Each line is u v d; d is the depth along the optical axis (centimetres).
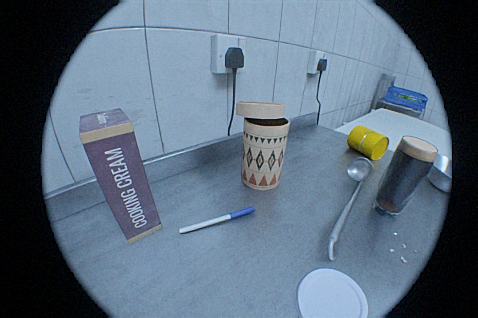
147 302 20.9
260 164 38.7
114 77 30.4
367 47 103.1
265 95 59.8
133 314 19.2
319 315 20.3
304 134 75.5
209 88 45.1
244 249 29.1
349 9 72.4
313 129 81.7
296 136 73.1
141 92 34.9
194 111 45.0
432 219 34.8
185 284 23.6
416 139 30.4
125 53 29.9
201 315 20.4
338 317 19.9
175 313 20.2
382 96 183.2
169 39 33.9
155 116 39.0
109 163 21.4
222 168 49.8
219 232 31.7
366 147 57.1
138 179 25.0
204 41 38.9
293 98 71.2
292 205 38.5
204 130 49.4
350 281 23.9
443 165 49.7
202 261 26.8
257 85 55.5
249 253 28.5
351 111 126.7
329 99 93.7
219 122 51.7
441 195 42.5
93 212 33.1
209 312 20.8
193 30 36.2
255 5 42.8
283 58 58.1
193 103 43.9
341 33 75.8
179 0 31.4
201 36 37.9
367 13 86.4
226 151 54.7
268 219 34.9
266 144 36.1
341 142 70.3
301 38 59.7
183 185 42.6
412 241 30.2
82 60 25.4
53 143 27.0
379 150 57.3
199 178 45.3
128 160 23.0
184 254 27.6
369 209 38.1
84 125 20.0
